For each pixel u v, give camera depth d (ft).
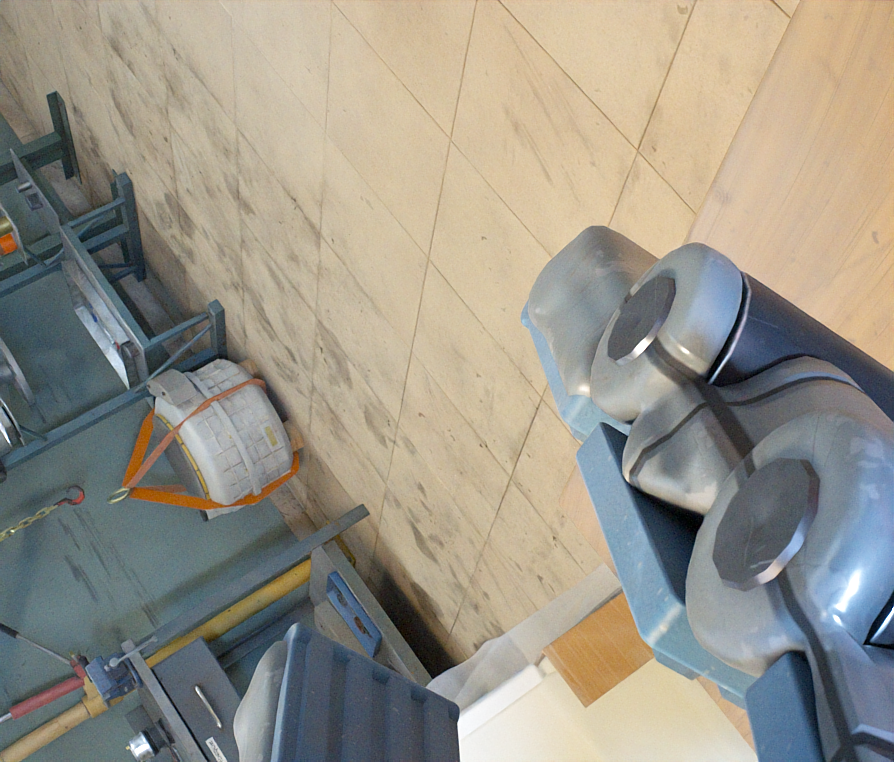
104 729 14.322
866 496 0.204
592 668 4.241
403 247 9.374
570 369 0.349
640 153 6.378
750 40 5.331
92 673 12.133
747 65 5.419
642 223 6.649
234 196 12.102
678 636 0.246
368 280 10.279
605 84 6.327
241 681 14.762
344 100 8.978
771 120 1.195
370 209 9.539
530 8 6.545
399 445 11.640
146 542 15.420
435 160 8.262
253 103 10.492
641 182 6.478
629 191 6.605
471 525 11.082
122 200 15.179
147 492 14.005
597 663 4.251
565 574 9.848
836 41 1.081
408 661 12.888
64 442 15.908
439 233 8.749
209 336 15.596
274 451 13.959
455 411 10.099
